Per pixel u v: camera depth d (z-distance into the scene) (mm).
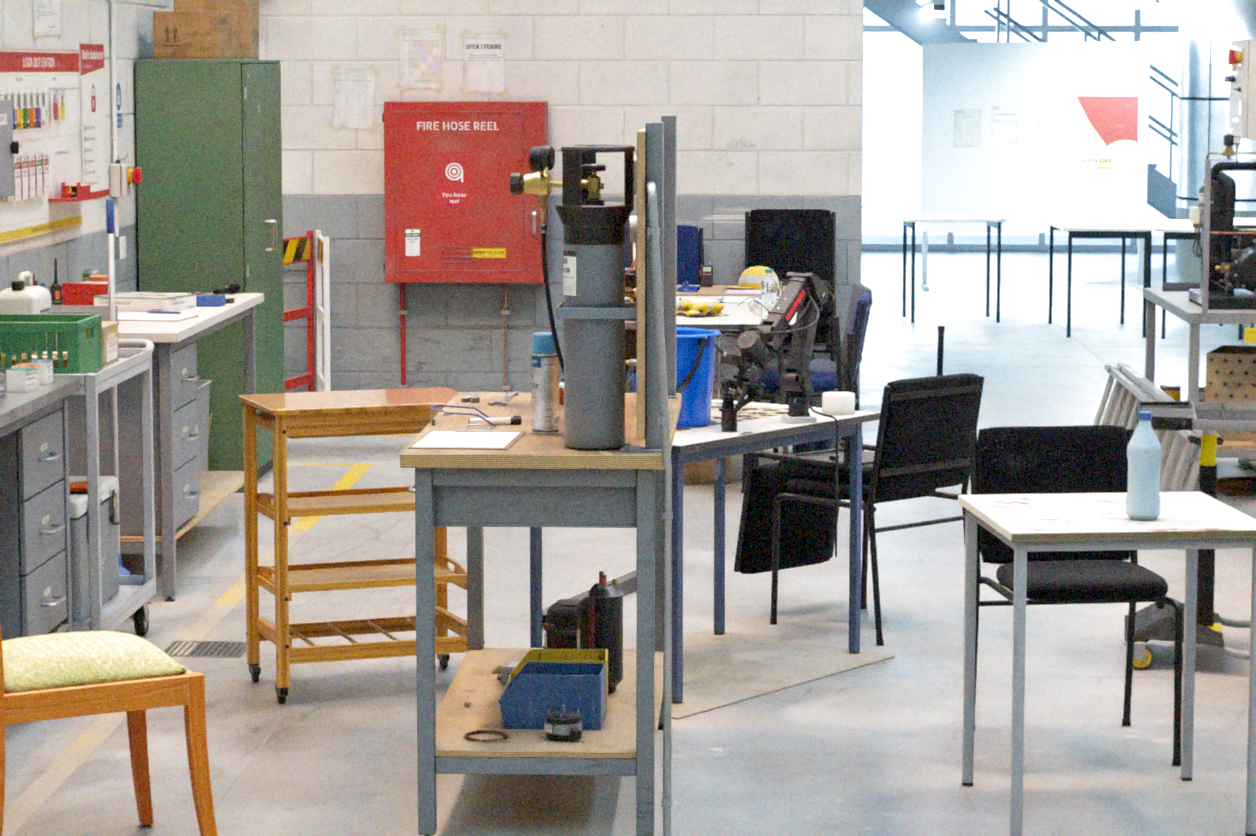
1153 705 8342
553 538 11324
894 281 25085
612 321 6764
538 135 14883
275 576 8312
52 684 6444
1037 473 7946
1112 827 6997
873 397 16199
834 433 8878
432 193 14938
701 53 15044
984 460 7936
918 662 8953
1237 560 10811
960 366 17894
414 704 8359
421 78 15113
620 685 7563
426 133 14905
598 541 11252
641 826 6835
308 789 7369
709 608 9852
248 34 12737
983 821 7055
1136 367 17837
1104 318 21358
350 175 15186
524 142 14888
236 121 12363
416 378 15288
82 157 11421
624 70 15069
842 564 10729
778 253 14928
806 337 8718
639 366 6717
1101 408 14004
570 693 7045
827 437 8849
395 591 10172
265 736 7956
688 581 10372
